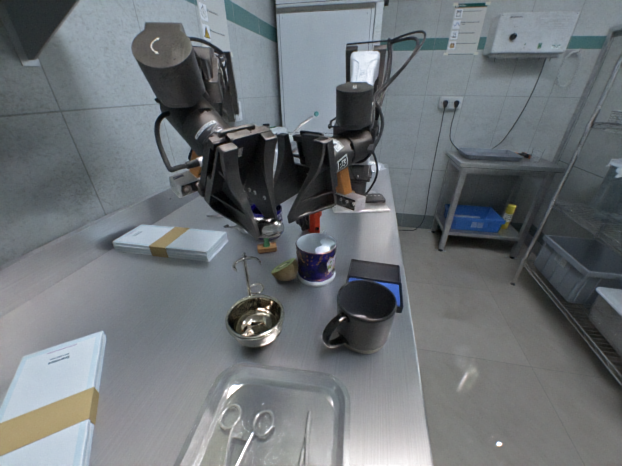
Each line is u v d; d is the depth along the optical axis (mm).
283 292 519
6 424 294
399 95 2114
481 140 2149
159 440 297
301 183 445
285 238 707
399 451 288
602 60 1718
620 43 1592
